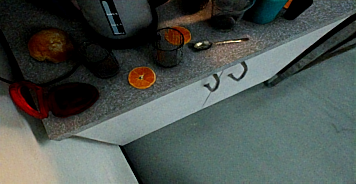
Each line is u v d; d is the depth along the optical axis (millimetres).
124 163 1129
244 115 1379
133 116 704
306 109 1389
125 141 1083
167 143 1315
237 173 1242
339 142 1306
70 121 477
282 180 1225
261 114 1380
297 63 1107
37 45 495
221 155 1282
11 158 379
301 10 534
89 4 430
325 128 1339
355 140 1311
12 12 605
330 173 1240
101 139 802
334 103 1403
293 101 1412
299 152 1284
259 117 1372
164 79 515
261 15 542
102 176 723
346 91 1435
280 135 1325
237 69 746
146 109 697
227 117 1375
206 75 539
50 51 501
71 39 550
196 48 544
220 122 1362
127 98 497
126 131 872
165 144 1313
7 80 471
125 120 706
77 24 586
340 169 1249
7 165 363
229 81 872
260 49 546
